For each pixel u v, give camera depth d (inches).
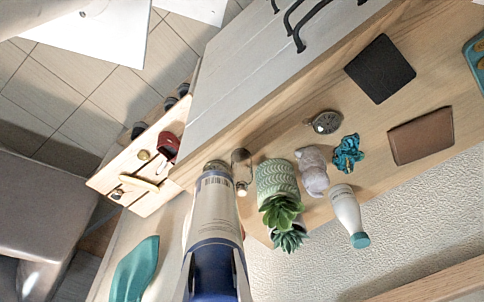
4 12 8.11
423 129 19.58
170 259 40.65
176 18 49.47
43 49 51.25
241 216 25.02
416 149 20.64
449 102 19.21
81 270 82.97
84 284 81.49
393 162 22.23
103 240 85.00
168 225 47.51
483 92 17.91
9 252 40.42
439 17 15.82
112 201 75.40
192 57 53.70
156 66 54.33
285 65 20.49
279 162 20.90
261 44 27.73
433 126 19.48
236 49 33.09
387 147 21.27
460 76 18.09
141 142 43.34
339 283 22.51
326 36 18.99
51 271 43.78
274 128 19.65
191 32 51.02
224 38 42.17
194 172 21.63
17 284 49.86
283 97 18.26
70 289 77.93
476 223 18.94
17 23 8.94
